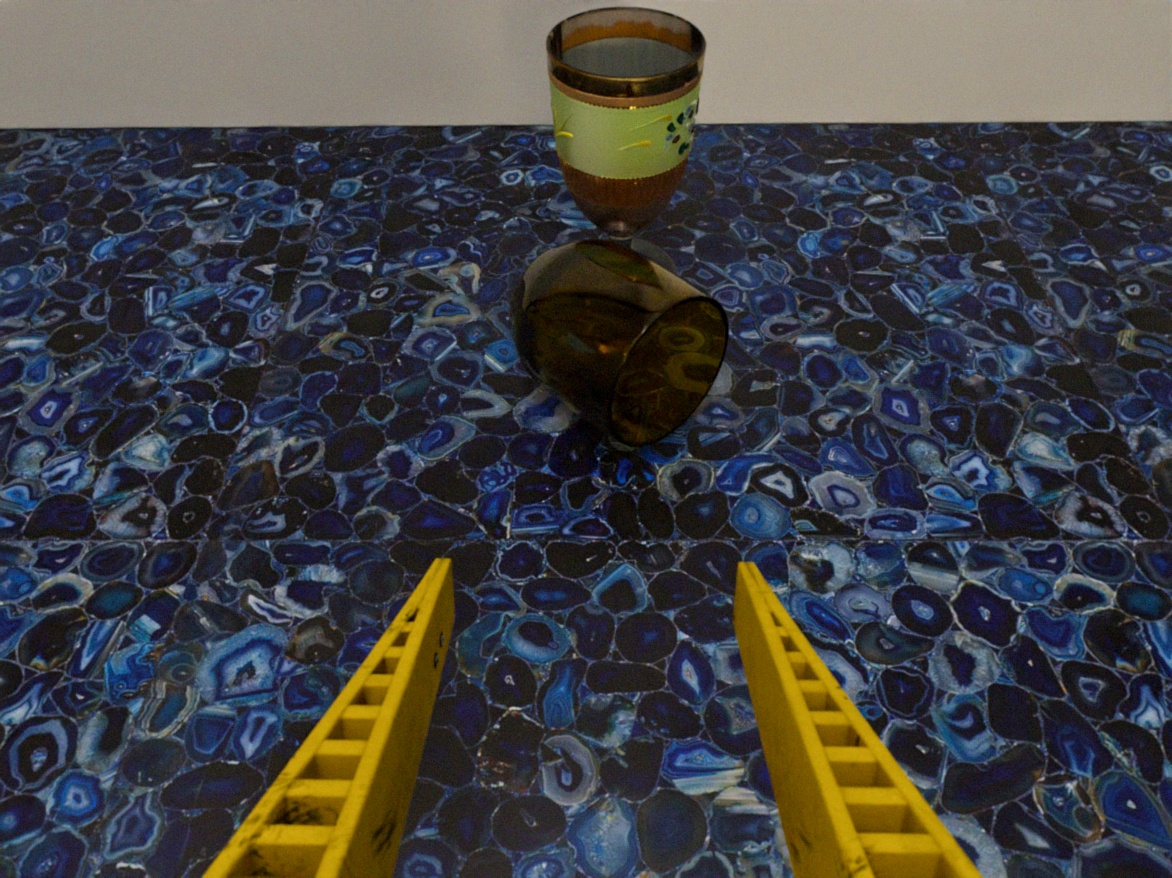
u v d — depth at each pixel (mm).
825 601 348
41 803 299
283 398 427
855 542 367
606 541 368
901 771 137
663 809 295
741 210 530
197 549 368
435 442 407
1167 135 582
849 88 578
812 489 386
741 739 311
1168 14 539
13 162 576
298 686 326
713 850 286
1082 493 383
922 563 359
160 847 289
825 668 165
